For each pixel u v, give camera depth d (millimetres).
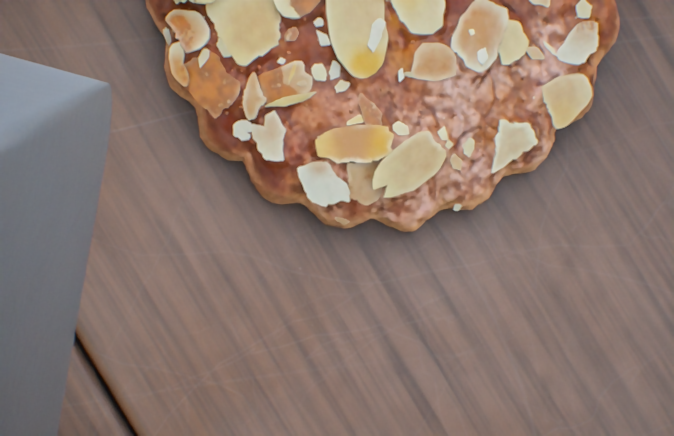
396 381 255
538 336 258
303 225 254
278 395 252
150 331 251
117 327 250
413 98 244
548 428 257
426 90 244
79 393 249
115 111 252
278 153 242
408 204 245
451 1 244
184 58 242
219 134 244
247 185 254
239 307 252
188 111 253
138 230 251
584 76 248
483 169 248
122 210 251
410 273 256
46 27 251
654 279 260
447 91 244
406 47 243
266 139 242
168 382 251
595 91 261
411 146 240
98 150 57
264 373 252
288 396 253
